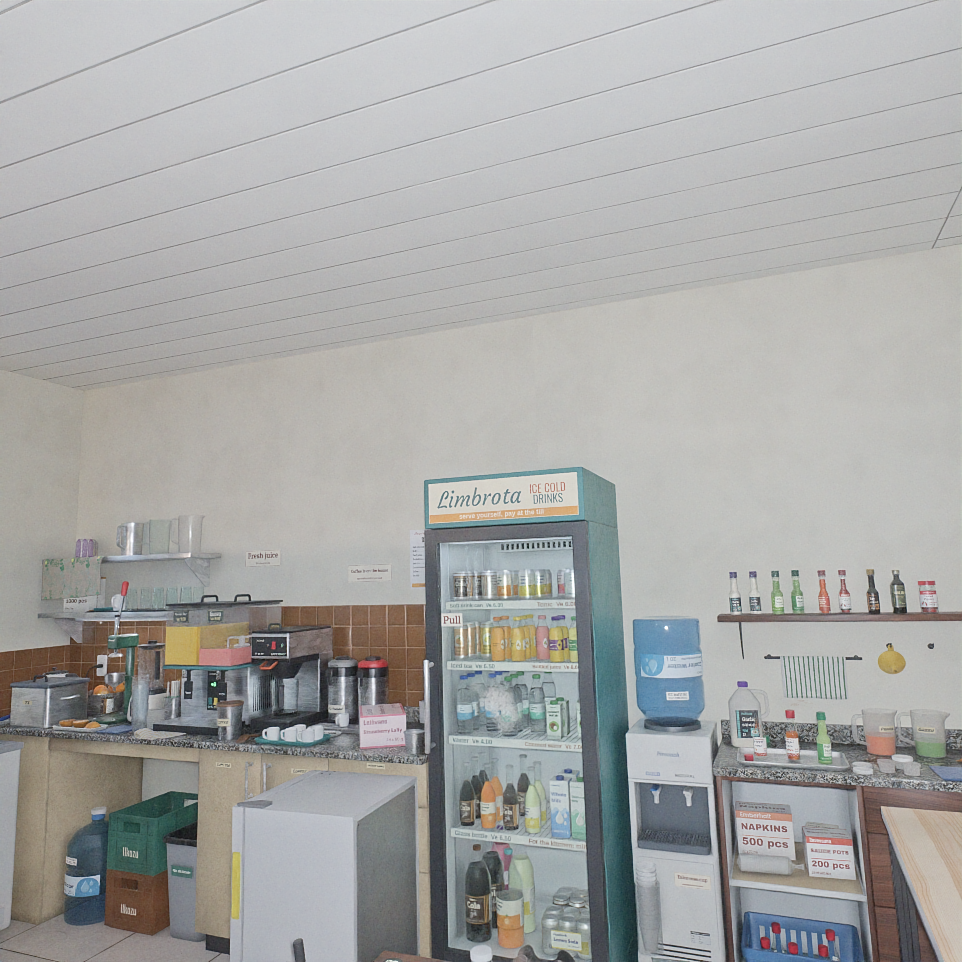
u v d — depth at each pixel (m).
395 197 2.423
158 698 3.674
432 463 3.663
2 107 1.916
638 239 2.779
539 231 2.691
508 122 2.041
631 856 2.954
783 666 2.908
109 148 2.108
